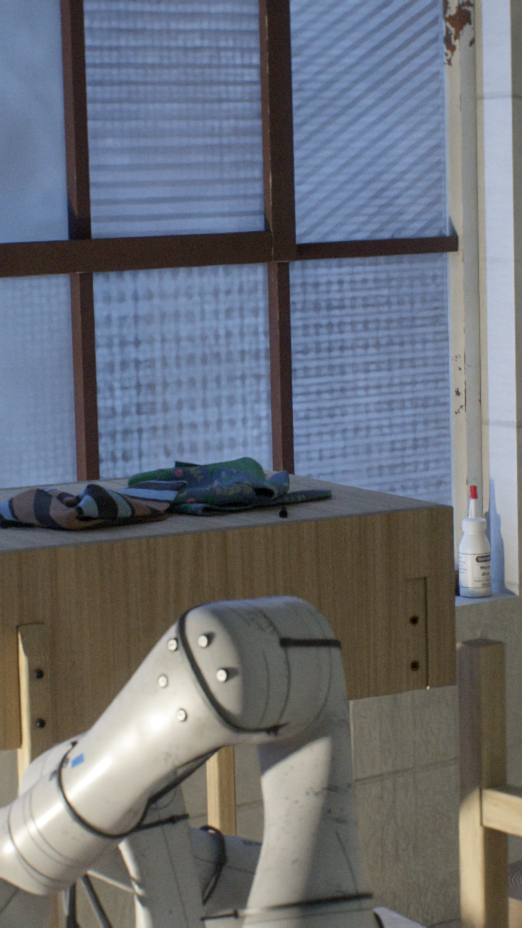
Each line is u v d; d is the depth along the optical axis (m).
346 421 3.344
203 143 3.164
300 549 2.300
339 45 3.287
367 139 3.329
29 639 2.168
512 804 1.655
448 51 3.398
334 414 3.330
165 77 3.120
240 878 1.925
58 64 3.022
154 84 3.110
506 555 3.442
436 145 3.404
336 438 3.335
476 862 1.687
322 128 3.280
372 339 3.361
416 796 3.341
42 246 2.985
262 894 1.560
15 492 2.567
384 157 3.350
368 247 3.318
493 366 3.428
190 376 3.178
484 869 1.684
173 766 1.575
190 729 1.551
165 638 1.569
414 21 3.363
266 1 3.164
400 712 3.312
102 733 1.614
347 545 2.324
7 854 1.686
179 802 1.856
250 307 3.230
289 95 3.197
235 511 2.381
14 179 2.996
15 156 2.993
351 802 1.573
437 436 3.447
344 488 2.530
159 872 1.818
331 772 1.575
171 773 1.859
